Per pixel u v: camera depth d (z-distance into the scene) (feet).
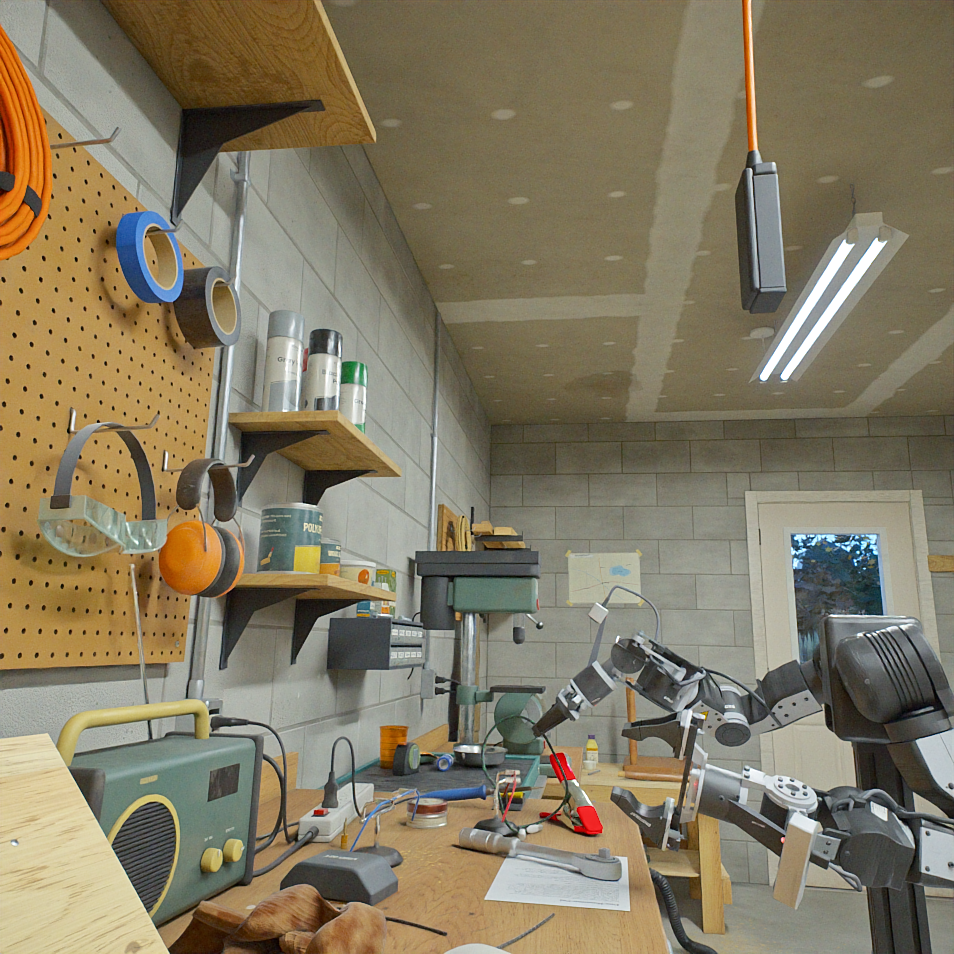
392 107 6.780
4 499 2.709
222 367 4.406
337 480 5.688
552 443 16.073
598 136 7.105
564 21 5.837
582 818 4.148
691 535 15.291
